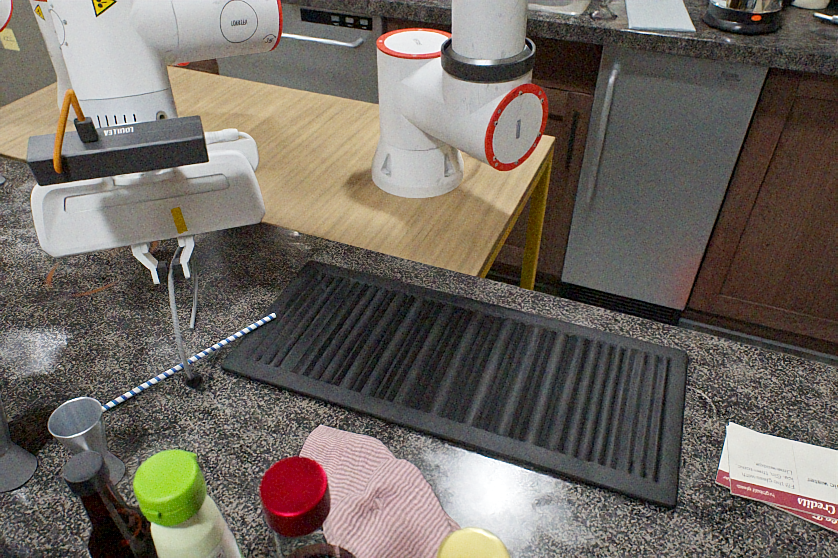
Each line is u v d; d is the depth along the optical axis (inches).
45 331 28.51
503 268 87.98
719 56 58.00
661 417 24.44
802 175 63.68
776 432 24.23
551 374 26.03
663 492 21.89
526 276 52.19
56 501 22.01
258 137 45.08
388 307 29.40
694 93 61.80
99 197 22.83
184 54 22.44
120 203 23.11
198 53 22.77
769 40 57.50
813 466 22.86
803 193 64.66
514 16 29.41
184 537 14.71
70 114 46.79
